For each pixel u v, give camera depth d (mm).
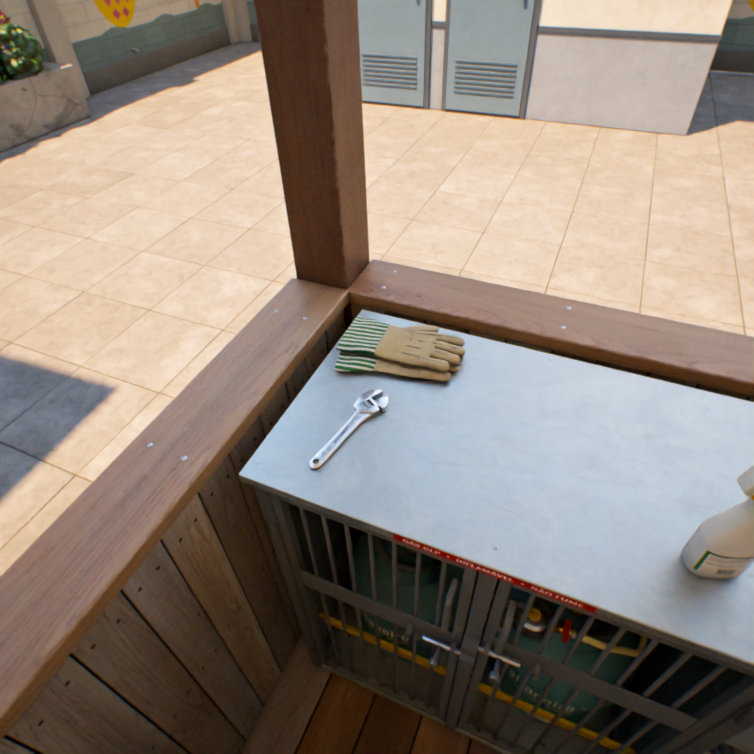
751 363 1009
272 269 3207
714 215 3560
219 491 962
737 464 860
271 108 1018
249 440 1020
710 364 1011
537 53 4732
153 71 6995
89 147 4924
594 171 4159
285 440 930
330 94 955
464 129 4964
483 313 1153
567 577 729
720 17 4079
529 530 785
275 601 1346
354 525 874
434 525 797
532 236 3413
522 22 4598
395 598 1021
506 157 4422
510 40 4723
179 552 894
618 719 970
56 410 2374
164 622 904
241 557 1109
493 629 917
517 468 869
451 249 3321
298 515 1118
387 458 893
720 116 5053
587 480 847
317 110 983
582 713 1222
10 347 2724
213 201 3953
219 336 2738
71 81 5340
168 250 3424
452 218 3628
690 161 4256
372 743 1405
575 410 961
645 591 711
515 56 4788
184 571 923
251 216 3747
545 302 1177
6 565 1819
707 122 4939
